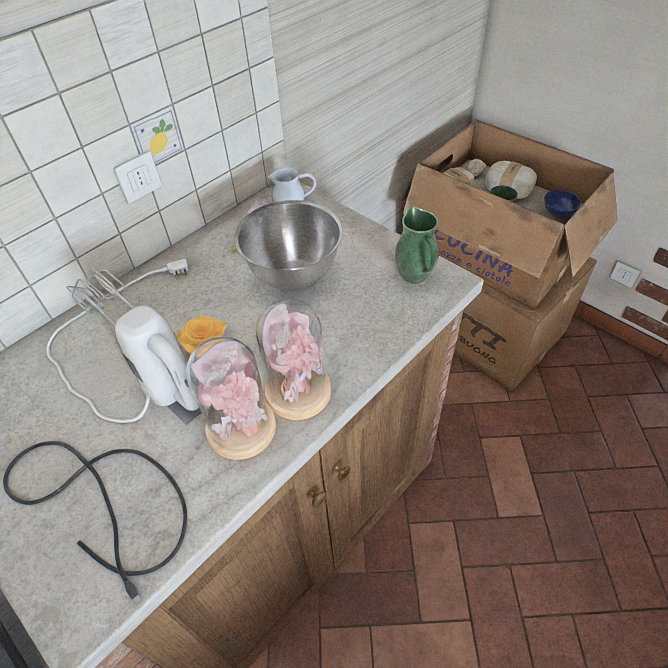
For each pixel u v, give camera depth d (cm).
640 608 153.7
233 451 89.3
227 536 84.8
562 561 163.1
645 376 205.1
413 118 176.2
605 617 152.6
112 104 98.3
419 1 148.7
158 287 117.5
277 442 92.0
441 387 146.9
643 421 192.7
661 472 180.3
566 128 182.0
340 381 99.7
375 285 115.5
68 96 91.9
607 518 170.9
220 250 124.7
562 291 180.6
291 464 89.4
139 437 93.6
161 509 85.0
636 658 145.7
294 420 94.7
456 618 154.0
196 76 108.3
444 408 199.4
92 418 96.4
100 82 94.7
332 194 164.5
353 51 139.6
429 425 151.1
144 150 108.1
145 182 111.2
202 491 86.7
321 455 101.5
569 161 173.7
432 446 175.7
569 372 207.7
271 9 114.5
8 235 96.4
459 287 114.2
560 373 207.6
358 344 105.2
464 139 188.3
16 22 81.7
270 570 113.7
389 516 174.0
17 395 100.3
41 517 84.8
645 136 166.0
